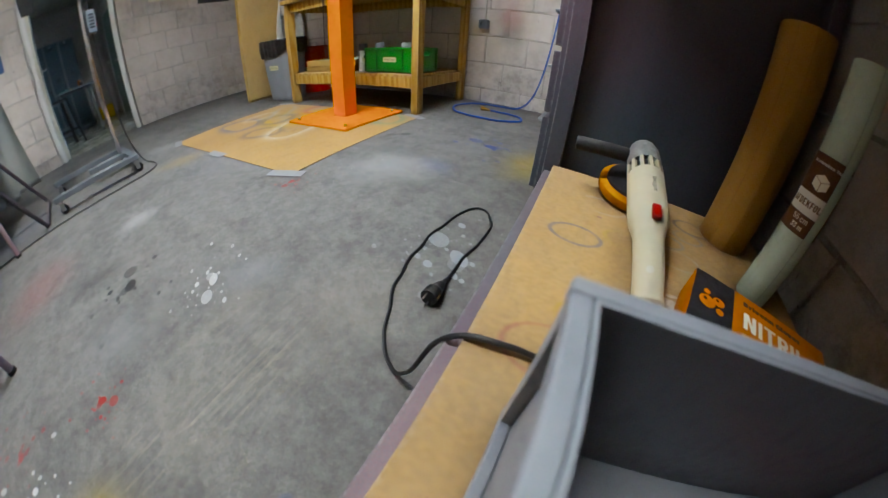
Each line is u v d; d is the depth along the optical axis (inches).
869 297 6.57
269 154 47.04
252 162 44.37
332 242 28.51
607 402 5.72
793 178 15.18
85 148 71.84
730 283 14.59
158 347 17.16
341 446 14.28
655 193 14.86
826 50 6.65
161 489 9.84
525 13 65.69
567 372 3.49
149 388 14.48
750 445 4.29
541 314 12.73
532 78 76.09
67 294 18.95
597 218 19.54
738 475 5.03
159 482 10.11
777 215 17.07
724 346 3.64
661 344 4.26
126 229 28.85
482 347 11.35
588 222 19.02
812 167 8.38
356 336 20.33
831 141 6.89
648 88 19.96
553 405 3.14
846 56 7.36
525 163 46.98
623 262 15.83
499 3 66.83
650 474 6.83
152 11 65.79
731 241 16.65
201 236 28.35
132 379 14.59
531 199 22.45
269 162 44.11
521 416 7.18
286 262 25.90
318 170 41.72
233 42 105.33
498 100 84.71
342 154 46.80
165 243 27.03
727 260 16.56
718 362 3.82
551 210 19.92
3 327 12.92
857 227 8.06
